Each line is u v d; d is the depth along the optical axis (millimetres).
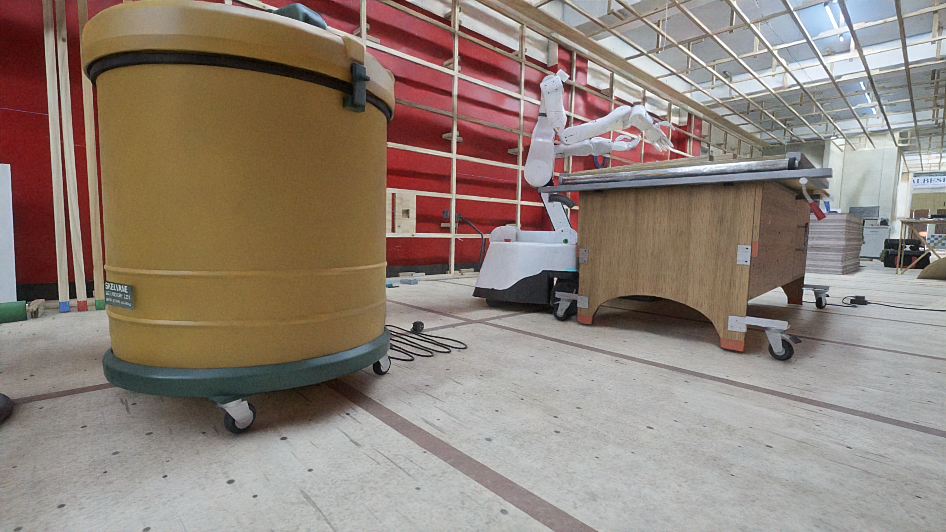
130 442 855
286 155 878
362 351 1047
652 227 1794
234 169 840
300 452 831
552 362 1445
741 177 1511
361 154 1016
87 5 2335
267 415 991
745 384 1268
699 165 1659
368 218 1056
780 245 1996
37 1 2207
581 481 754
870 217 10327
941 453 881
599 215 1956
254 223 861
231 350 868
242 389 868
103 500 674
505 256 2380
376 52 3524
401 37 3672
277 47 833
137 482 723
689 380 1294
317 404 1059
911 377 1368
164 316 852
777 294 3309
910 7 4841
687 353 1591
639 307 2579
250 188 853
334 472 765
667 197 1747
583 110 5328
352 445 862
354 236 1011
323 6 3201
